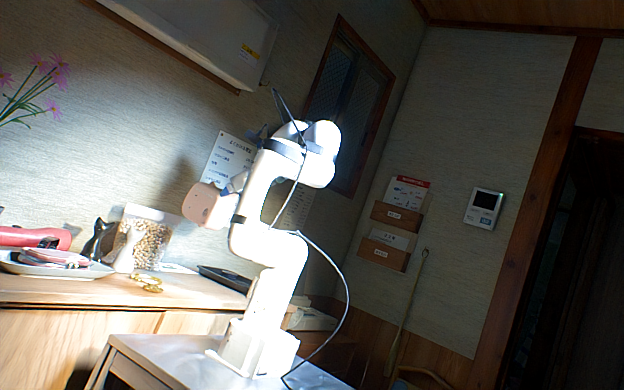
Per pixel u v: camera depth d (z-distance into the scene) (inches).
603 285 138.60
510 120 89.32
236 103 64.96
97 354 41.98
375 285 92.33
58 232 47.40
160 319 45.90
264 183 41.67
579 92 85.19
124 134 53.69
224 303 50.73
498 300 81.91
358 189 94.73
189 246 64.15
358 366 89.71
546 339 122.17
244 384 37.63
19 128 45.99
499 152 88.62
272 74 69.08
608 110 82.60
